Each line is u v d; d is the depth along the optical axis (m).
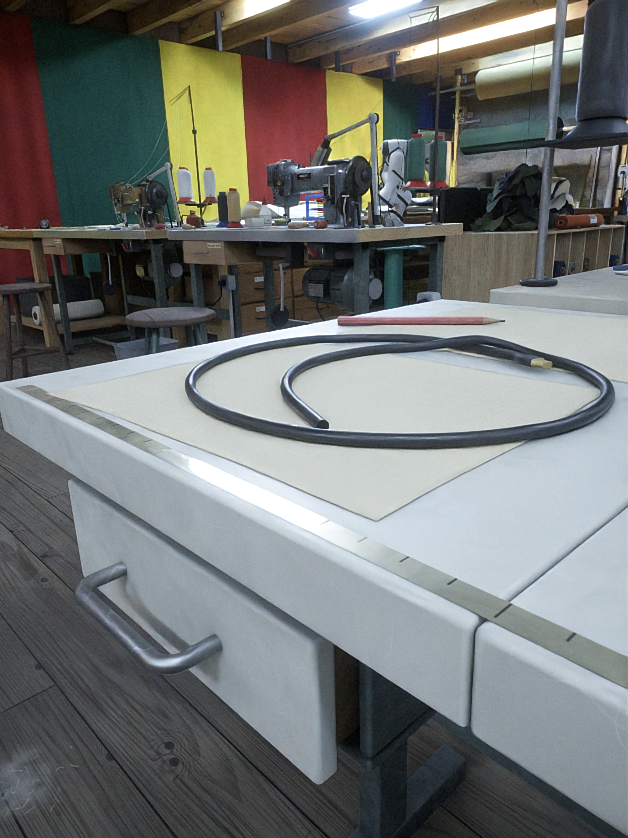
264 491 0.278
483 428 0.347
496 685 0.183
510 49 7.591
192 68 6.949
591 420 0.348
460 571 0.213
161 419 0.380
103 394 0.439
